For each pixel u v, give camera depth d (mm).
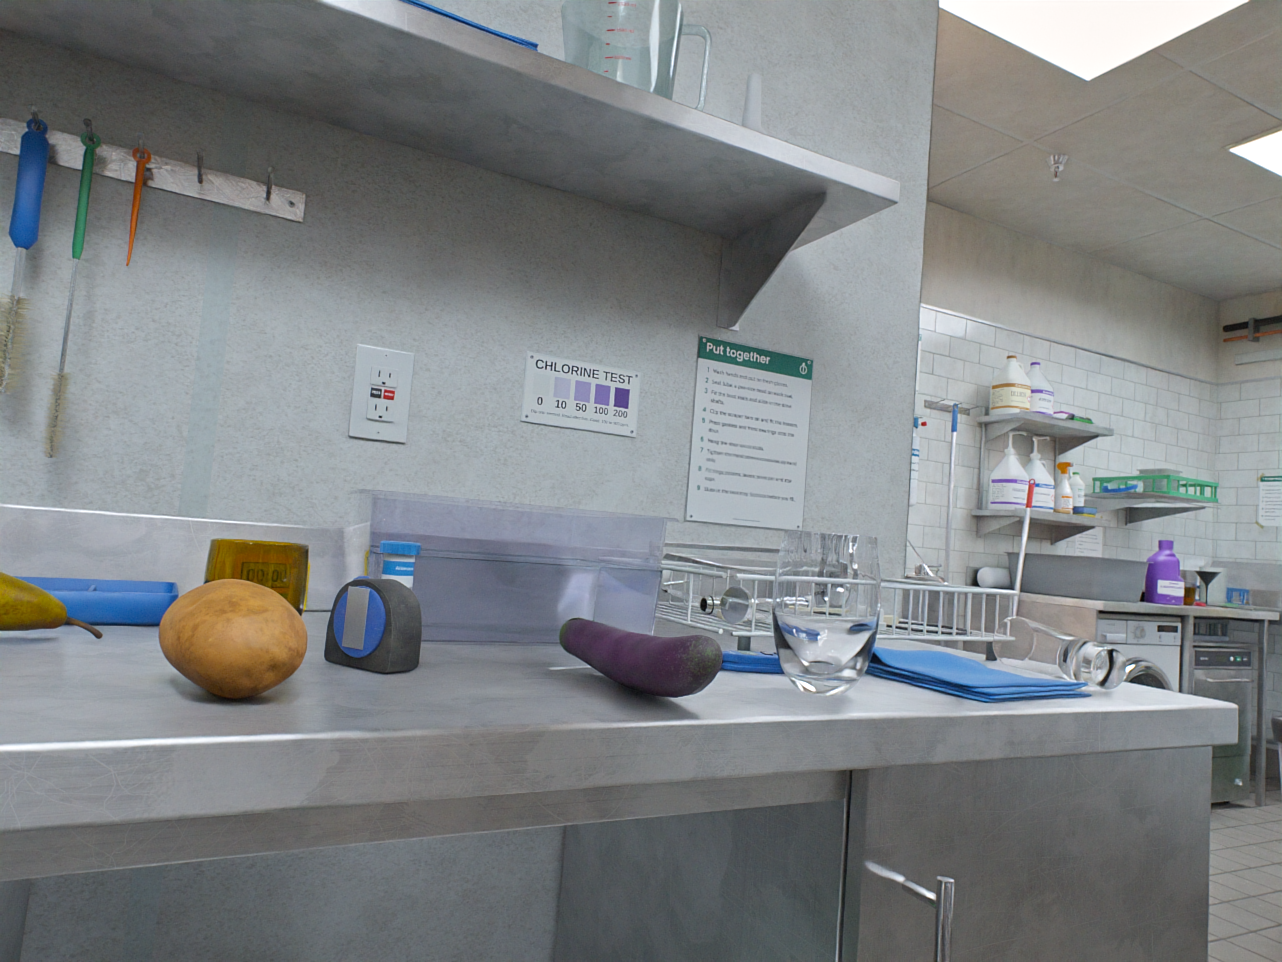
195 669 467
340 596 635
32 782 377
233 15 807
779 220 1172
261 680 474
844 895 639
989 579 3877
